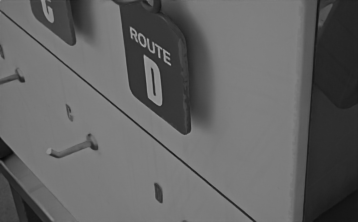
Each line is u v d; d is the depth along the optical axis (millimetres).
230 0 413
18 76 785
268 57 406
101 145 680
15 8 713
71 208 849
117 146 648
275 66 404
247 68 428
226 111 468
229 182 506
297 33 377
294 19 374
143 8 457
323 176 924
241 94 445
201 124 503
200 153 523
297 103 404
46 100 756
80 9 587
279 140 432
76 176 782
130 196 675
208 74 467
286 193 451
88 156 723
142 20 466
